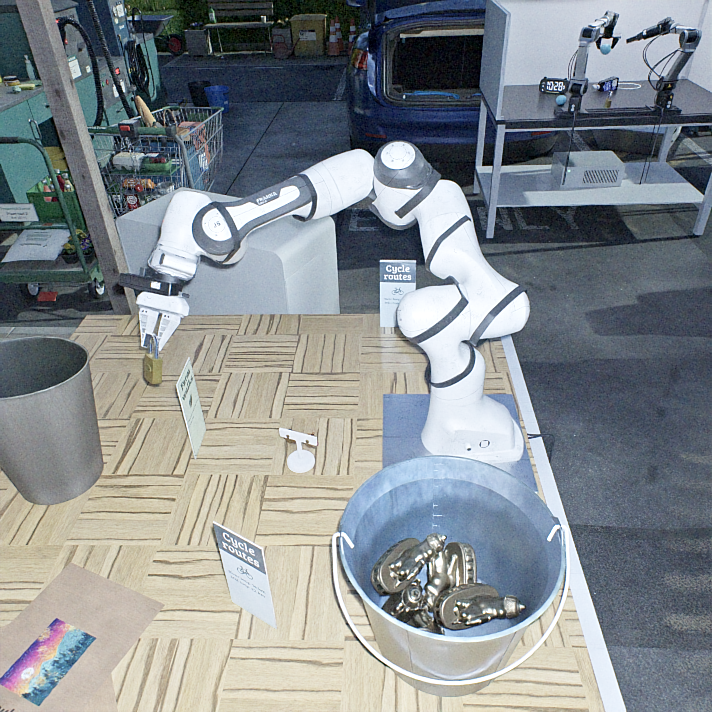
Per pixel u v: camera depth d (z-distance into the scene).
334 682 0.969
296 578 1.121
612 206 4.636
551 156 5.626
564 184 4.329
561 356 3.101
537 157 5.618
